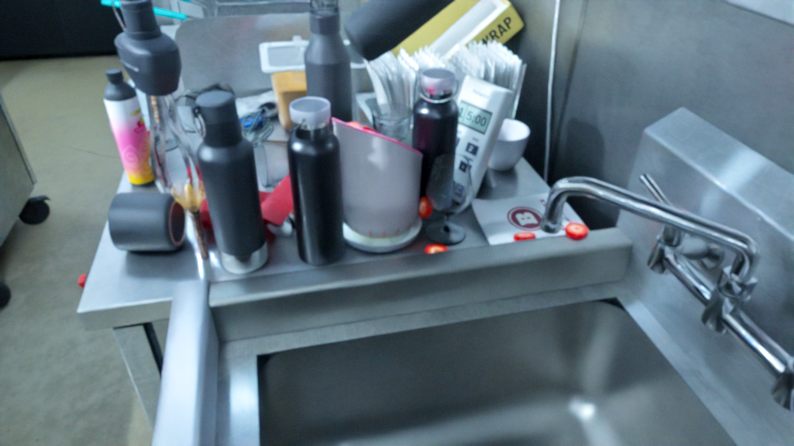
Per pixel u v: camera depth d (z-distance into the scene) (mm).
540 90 1186
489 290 828
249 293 738
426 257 805
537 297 848
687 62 762
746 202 629
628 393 850
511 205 949
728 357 682
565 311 845
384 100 1029
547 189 1022
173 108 842
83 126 3307
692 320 736
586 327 875
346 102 1069
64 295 2102
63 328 1962
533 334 859
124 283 796
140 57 766
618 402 881
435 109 828
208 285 754
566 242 839
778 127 637
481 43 1221
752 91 665
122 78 917
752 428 658
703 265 694
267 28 1276
